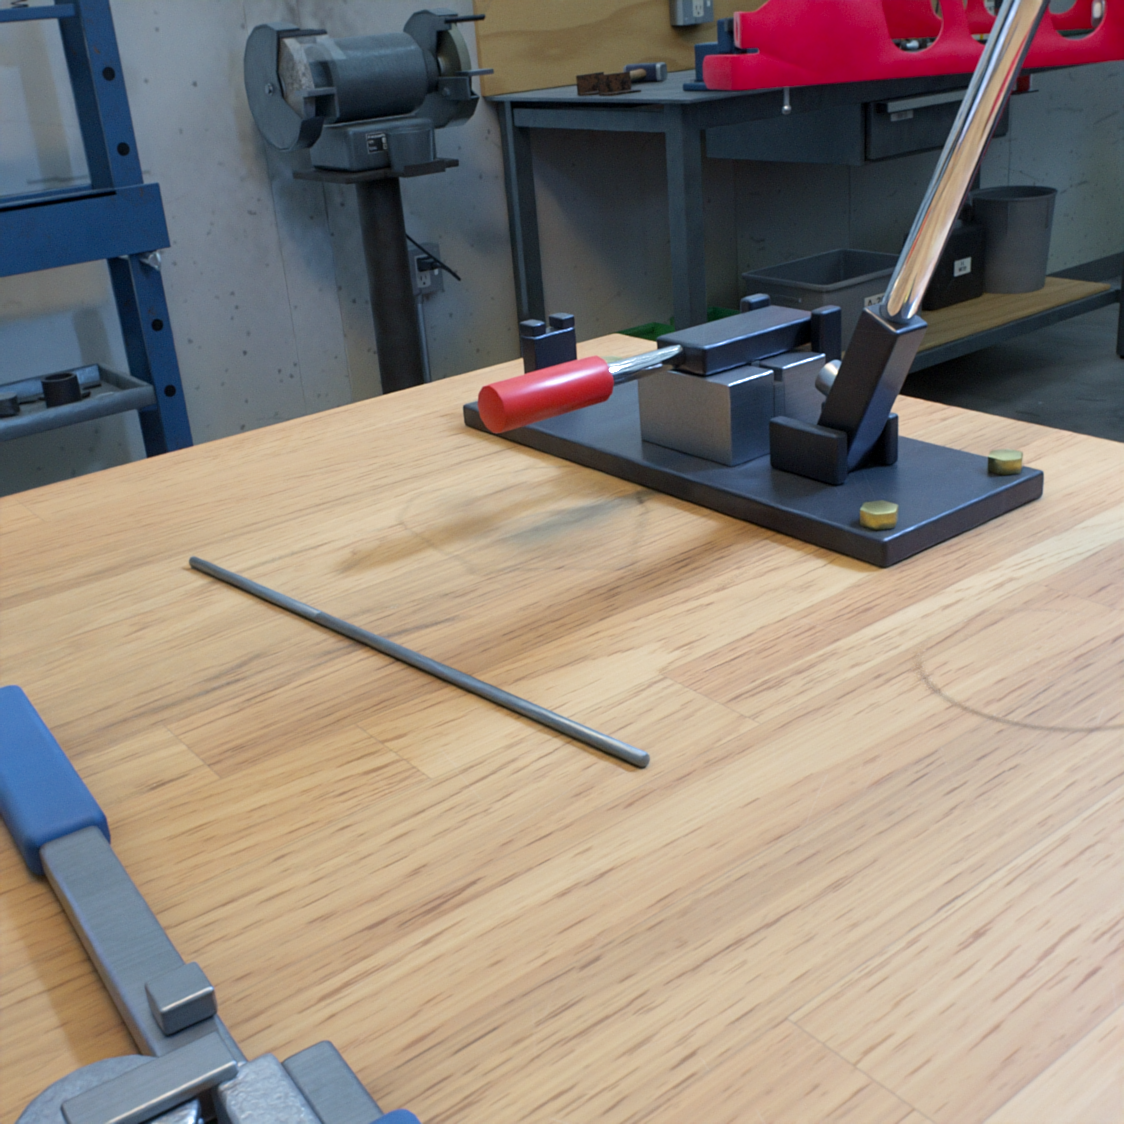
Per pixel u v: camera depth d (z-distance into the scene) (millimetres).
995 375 3833
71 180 2563
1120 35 1509
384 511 597
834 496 538
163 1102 257
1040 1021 281
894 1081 269
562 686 433
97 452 2726
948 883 326
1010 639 439
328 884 345
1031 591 471
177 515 613
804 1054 278
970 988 292
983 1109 261
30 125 2494
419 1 2912
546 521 570
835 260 3694
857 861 337
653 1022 290
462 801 376
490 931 323
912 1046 278
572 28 3150
